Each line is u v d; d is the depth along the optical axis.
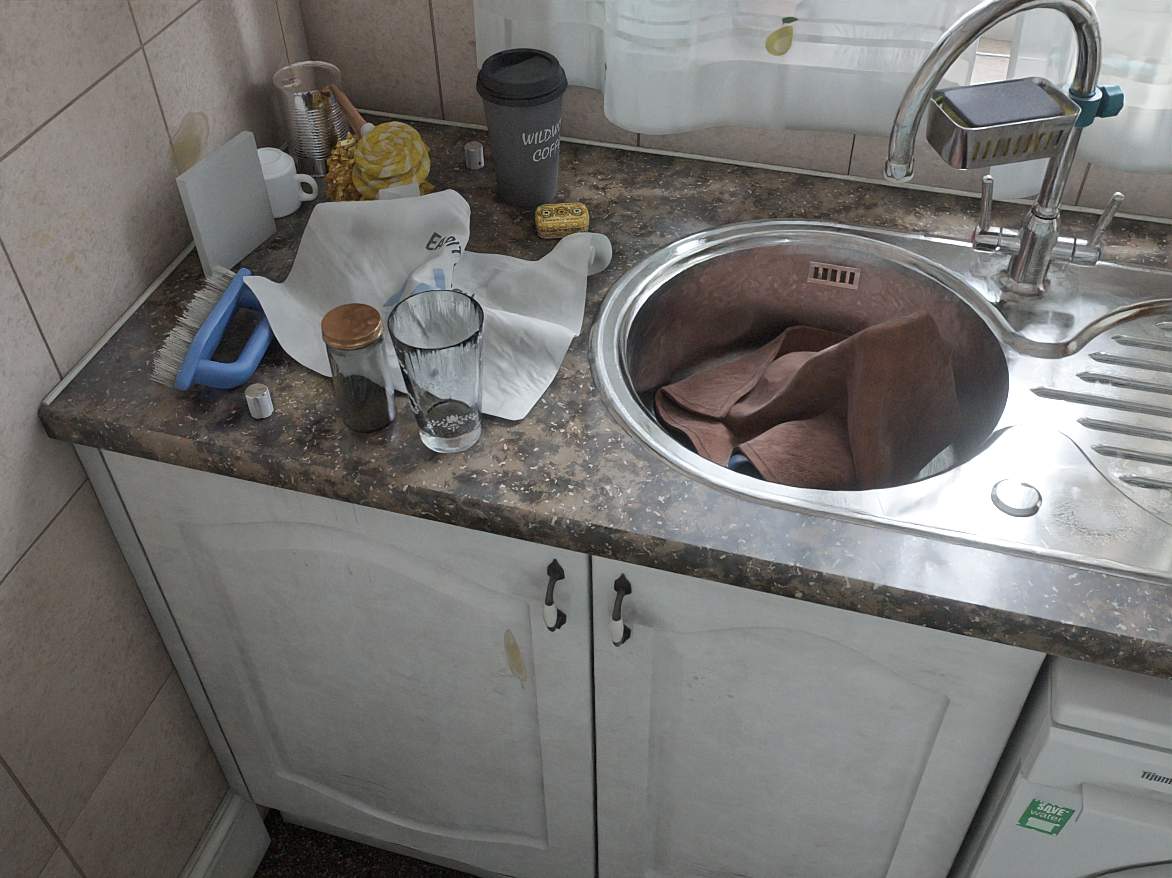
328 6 1.383
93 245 1.106
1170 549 0.928
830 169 1.340
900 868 1.224
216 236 1.191
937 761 1.074
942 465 1.220
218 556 1.190
